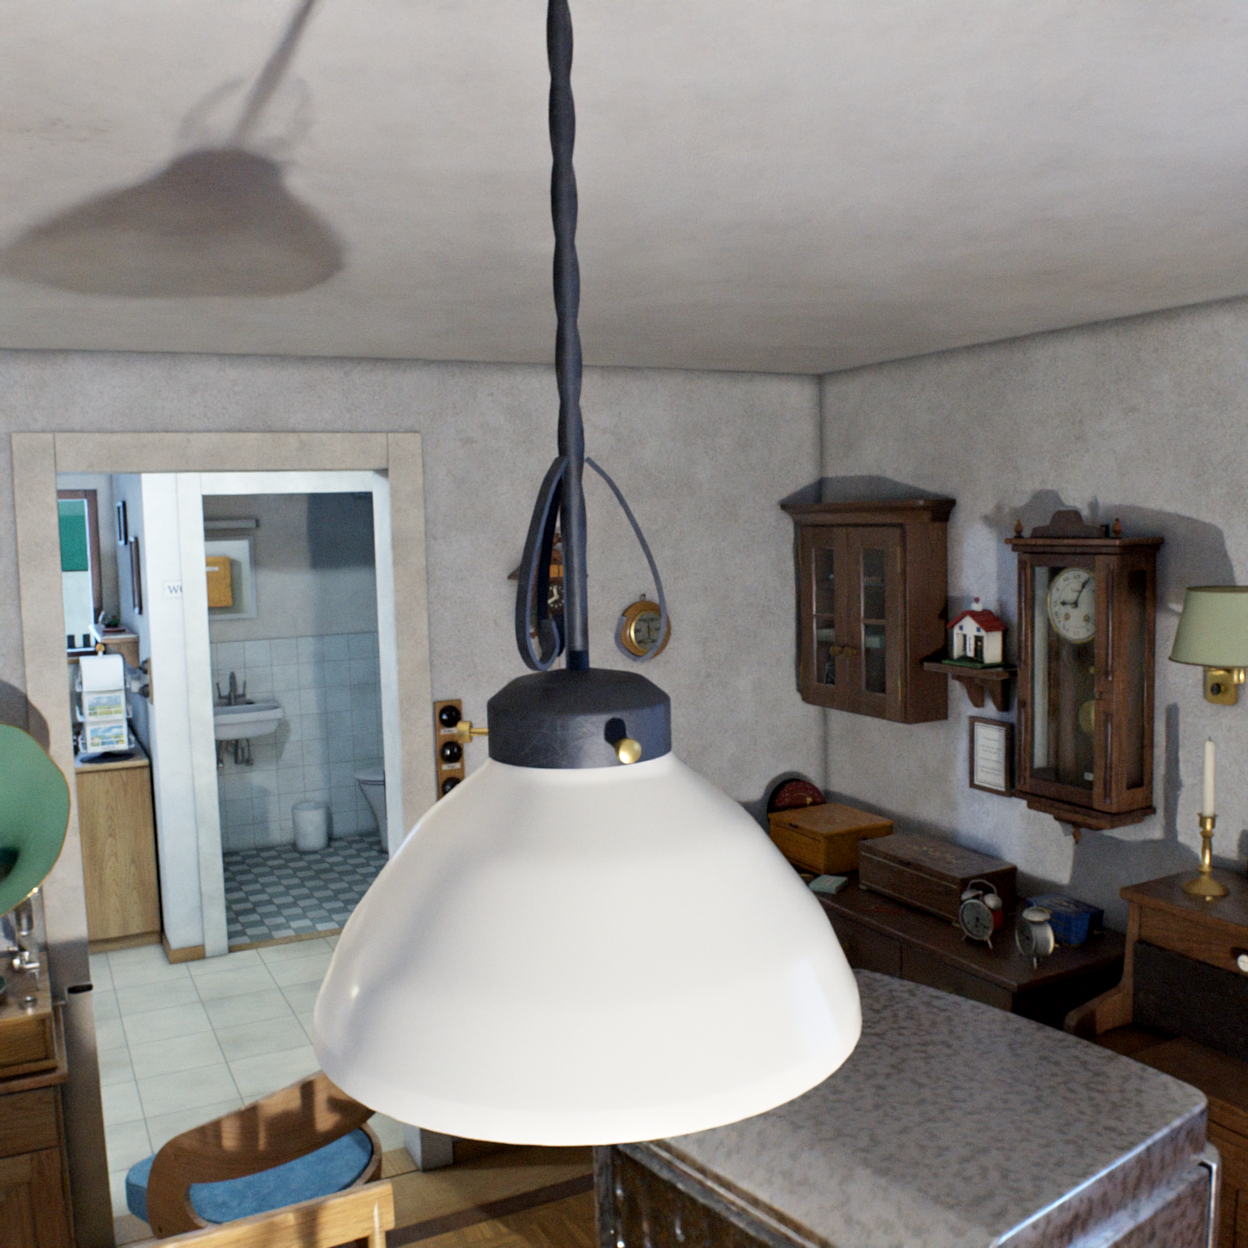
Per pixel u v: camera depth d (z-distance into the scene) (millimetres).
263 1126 2231
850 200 1674
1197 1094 1705
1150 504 2726
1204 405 2581
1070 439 2924
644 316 2617
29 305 2239
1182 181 1587
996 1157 1563
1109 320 2791
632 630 3514
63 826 2353
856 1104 1724
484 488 3325
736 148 1423
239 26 1022
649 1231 1847
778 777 3837
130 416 2895
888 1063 1852
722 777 3740
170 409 2936
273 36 1047
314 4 985
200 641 4995
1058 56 1138
